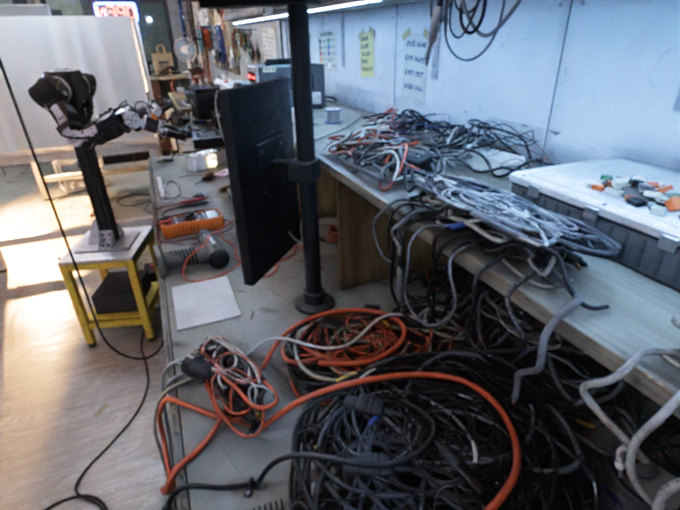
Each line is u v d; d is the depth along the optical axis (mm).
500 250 488
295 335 877
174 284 1070
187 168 2019
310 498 480
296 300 980
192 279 1090
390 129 1020
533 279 471
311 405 600
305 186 836
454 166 821
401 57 1244
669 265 445
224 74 3911
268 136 833
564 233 463
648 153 664
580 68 740
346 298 996
